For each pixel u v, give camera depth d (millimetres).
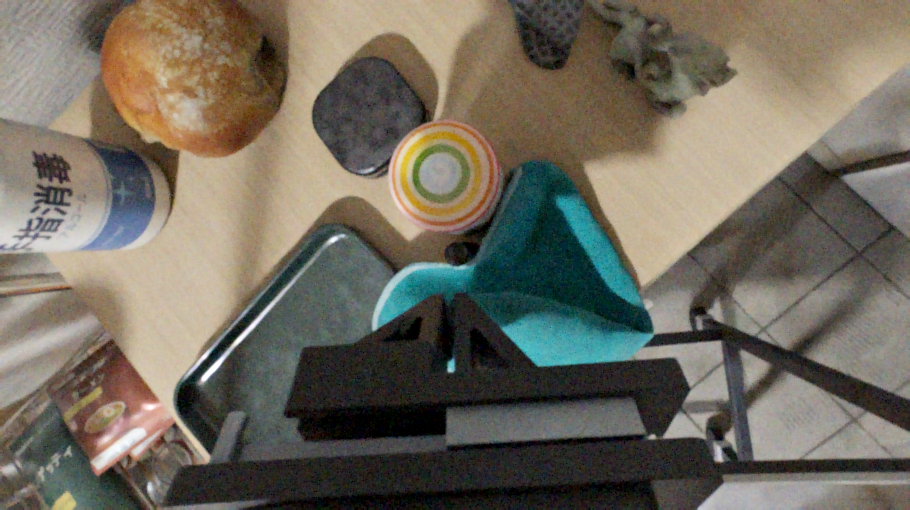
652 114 241
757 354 788
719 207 235
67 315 503
